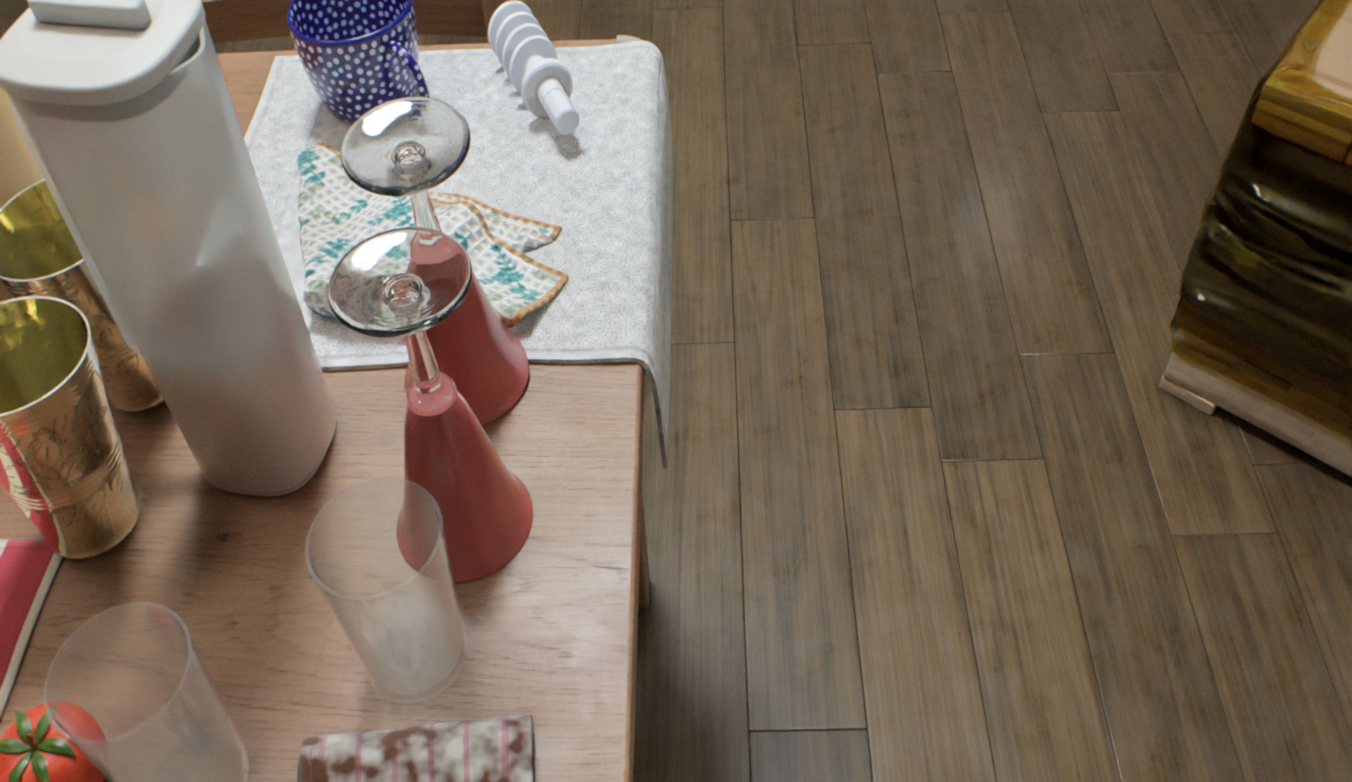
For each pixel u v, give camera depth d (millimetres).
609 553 711
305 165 917
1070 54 2263
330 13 976
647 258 869
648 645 1500
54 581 710
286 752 638
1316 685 1441
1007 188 2026
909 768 1391
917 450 1683
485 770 614
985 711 1433
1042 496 1627
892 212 1997
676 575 1564
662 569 1570
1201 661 1466
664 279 923
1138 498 1620
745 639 1503
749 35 2332
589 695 653
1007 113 2155
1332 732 1403
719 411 1738
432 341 737
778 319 1851
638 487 746
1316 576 1536
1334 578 1533
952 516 1610
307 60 923
